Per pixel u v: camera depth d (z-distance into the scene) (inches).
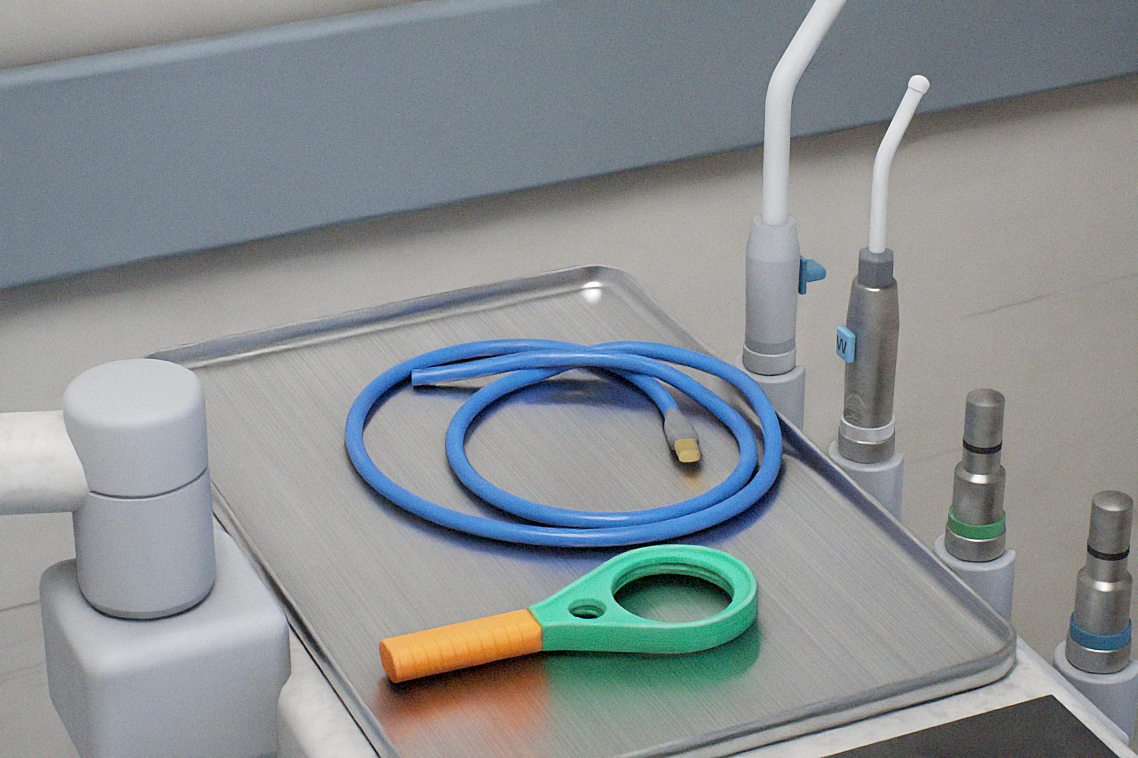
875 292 48.68
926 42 78.02
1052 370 86.17
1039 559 89.17
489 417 50.19
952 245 82.66
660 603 44.83
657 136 75.76
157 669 42.26
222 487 48.13
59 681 44.04
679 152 76.25
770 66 76.29
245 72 70.17
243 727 43.32
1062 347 85.96
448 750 41.42
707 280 79.67
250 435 49.70
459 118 73.12
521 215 76.35
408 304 53.30
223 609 42.97
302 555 46.19
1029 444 87.03
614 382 51.29
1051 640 90.83
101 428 41.20
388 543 46.49
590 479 48.25
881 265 48.54
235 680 42.90
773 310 52.36
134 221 70.62
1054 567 89.57
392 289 75.68
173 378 42.18
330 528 46.92
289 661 43.37
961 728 41.79
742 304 80.50
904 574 45.52
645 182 77.51
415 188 73.45
